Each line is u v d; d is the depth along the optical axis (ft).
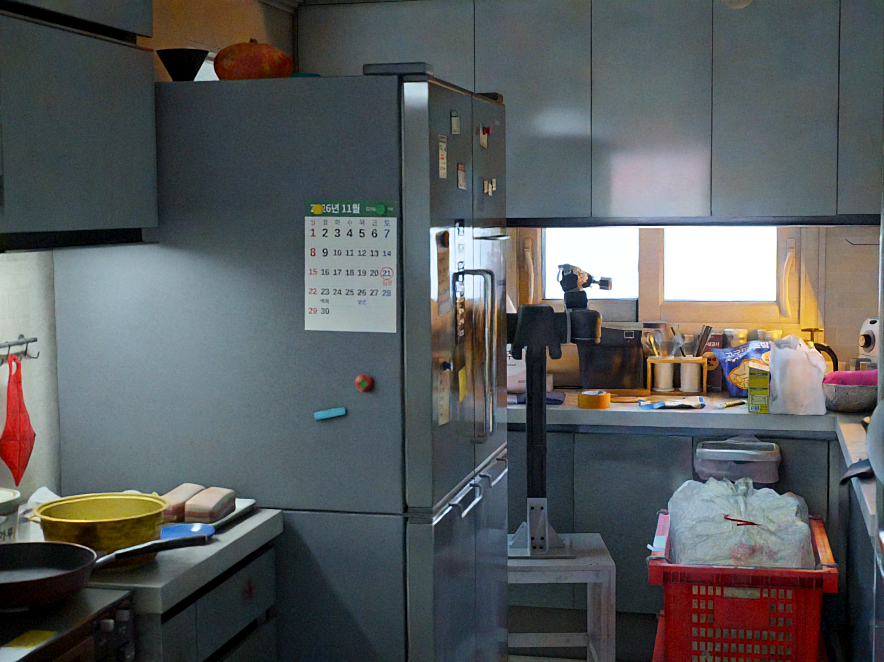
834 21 14.959
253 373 10.204
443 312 10.234
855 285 16.208
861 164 15.024
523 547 14.099
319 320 10.051
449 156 10.382
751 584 11.362
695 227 15.483
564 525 15.278
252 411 10.231
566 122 15.704
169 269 10.282
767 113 15.200
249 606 9.722
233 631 9.430
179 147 10.181
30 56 8.406
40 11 8.785
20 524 9.039
